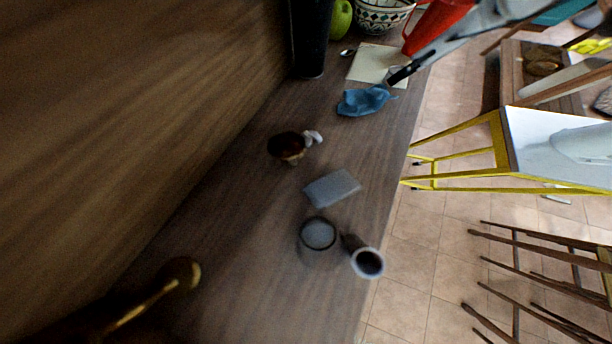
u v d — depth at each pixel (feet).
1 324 0.431
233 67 0.734
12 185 0.338
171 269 0.704
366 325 2.680
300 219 0.821
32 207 0.379
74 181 0.425
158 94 0.507
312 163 0.953
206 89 0.659
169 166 0.677
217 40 0.599
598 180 1.171
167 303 0.684
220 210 0.845
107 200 0.521
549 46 4.460
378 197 0.863
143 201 0.645
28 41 0.280
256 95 1.020
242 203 0.859
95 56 0.356
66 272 0.514
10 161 0.322
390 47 1.423
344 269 0.727
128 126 0.475
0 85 0.277
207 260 0.749
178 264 0.718
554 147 1.286
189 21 0.487
